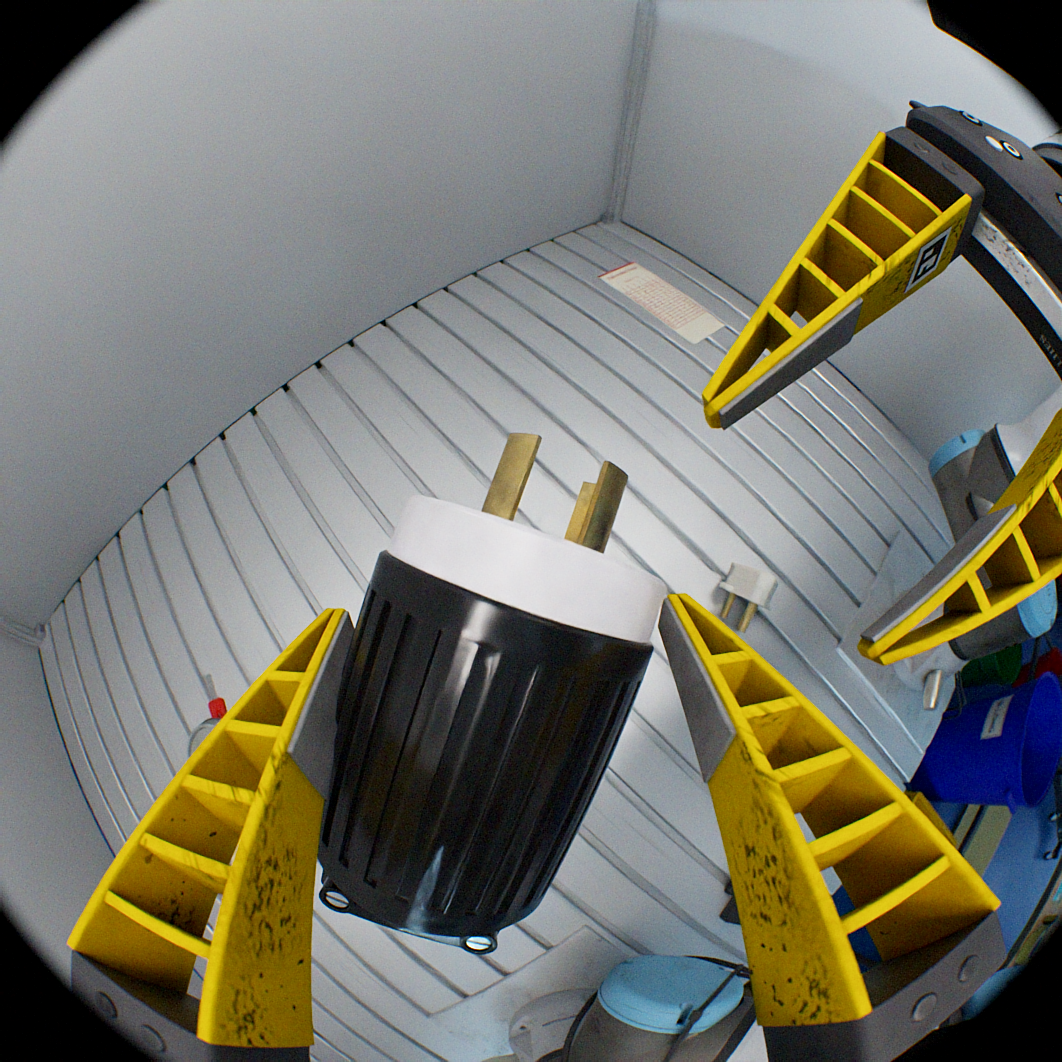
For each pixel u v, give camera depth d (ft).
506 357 1.777
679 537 1.526
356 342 1.810
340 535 1.445
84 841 0.713
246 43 0.464
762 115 1.192
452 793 0.207
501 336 1.828
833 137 1.034
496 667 0.214
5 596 0.889
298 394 1.688
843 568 1.454
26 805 0.509
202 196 0.837
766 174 1.438
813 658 1.319
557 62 1.178
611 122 1.656
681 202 1.919
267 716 0.229
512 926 0.964
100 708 1.091
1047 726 1.947
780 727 0.218
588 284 2.015
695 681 0.253
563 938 0.947
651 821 1.118
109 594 1.289
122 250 0.737
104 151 0.416
